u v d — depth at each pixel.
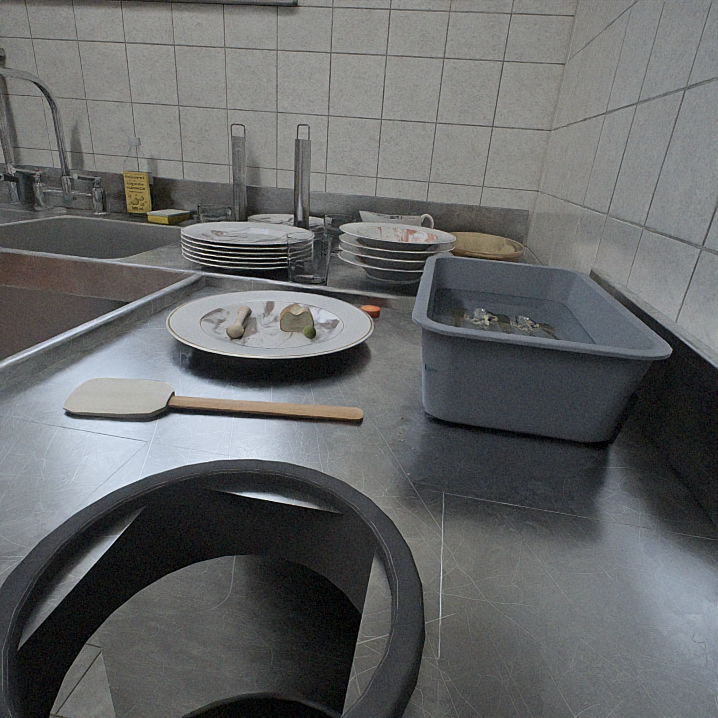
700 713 0.221
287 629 0.573
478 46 1.197
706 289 0.427
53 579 0.262
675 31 0.567
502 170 1.295
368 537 0.307
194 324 0.593
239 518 0.361
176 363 0.527
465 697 0.220
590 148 0.853
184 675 0.647
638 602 0.276
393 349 0.612
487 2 1.160
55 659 0.270
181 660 0.635
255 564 0.540
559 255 0.968
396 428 0.434
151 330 0.612
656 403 0.448
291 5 1.233
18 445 0.371
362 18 1.219
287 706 0.560
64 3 1.332
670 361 0.433
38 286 0.882
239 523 0.363
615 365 0.386
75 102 1.431
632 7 0.731
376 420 0.445
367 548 0.311
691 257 0.460
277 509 0.357
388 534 0.295
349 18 1.224
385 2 1.197
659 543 0.322
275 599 0.556
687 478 0.382
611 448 0.429
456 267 0.692
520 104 1.229
